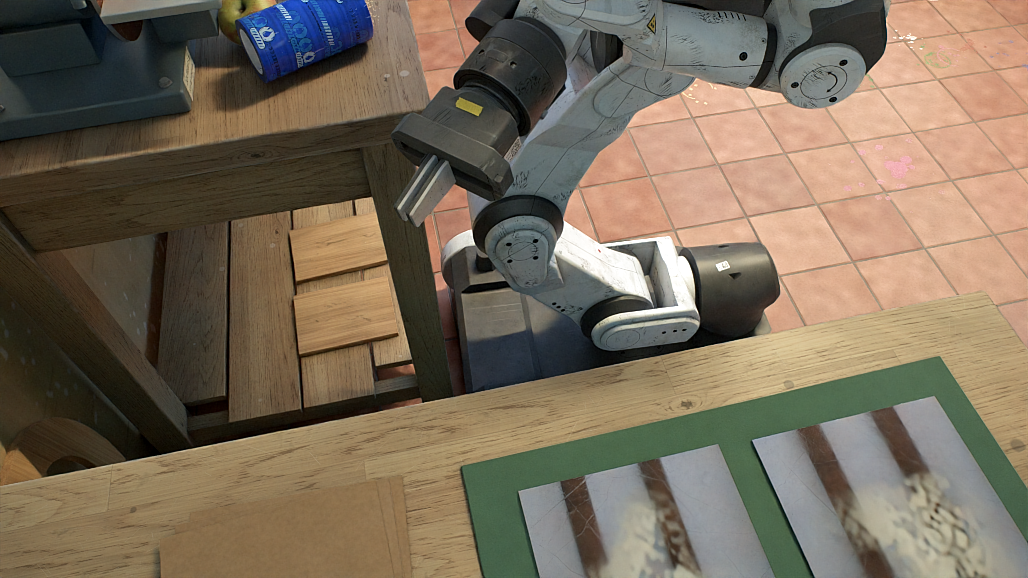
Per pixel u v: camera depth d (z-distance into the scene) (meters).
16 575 0.537
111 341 1.151
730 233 1.897
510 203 1.096
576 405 0.612
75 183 0.842
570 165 1.067
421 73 0.905
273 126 0.853
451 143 0.649
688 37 0.716
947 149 2.067
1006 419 0.597
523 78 0.662
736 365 0.632
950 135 2.101
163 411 1.312
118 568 0.539
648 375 0.628
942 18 2.437
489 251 1.133
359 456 0.588
